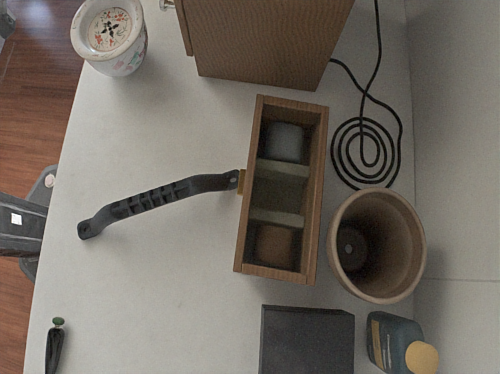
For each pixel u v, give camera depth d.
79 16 0.382
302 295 0.390
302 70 0.399
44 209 1.037
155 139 0.430
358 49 0.467
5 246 0.801
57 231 0.401
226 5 0.311
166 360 0.371
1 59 1.509
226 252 0.400
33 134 1.419
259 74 0.422
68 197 0.411
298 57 0.376
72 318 0.378
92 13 0.393
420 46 0.436
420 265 0.305
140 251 0.398
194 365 0.370
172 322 0.380
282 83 0.435
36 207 0.989
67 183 0.415
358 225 0.395
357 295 0.297
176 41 0.464
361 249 0.397
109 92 0.445
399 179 0.425
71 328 0.375
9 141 1.410
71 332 0.374
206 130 0.434
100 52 0.384
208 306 0.385
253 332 0.380
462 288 0.301
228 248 0.401
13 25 0.369
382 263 0.363
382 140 0.431
